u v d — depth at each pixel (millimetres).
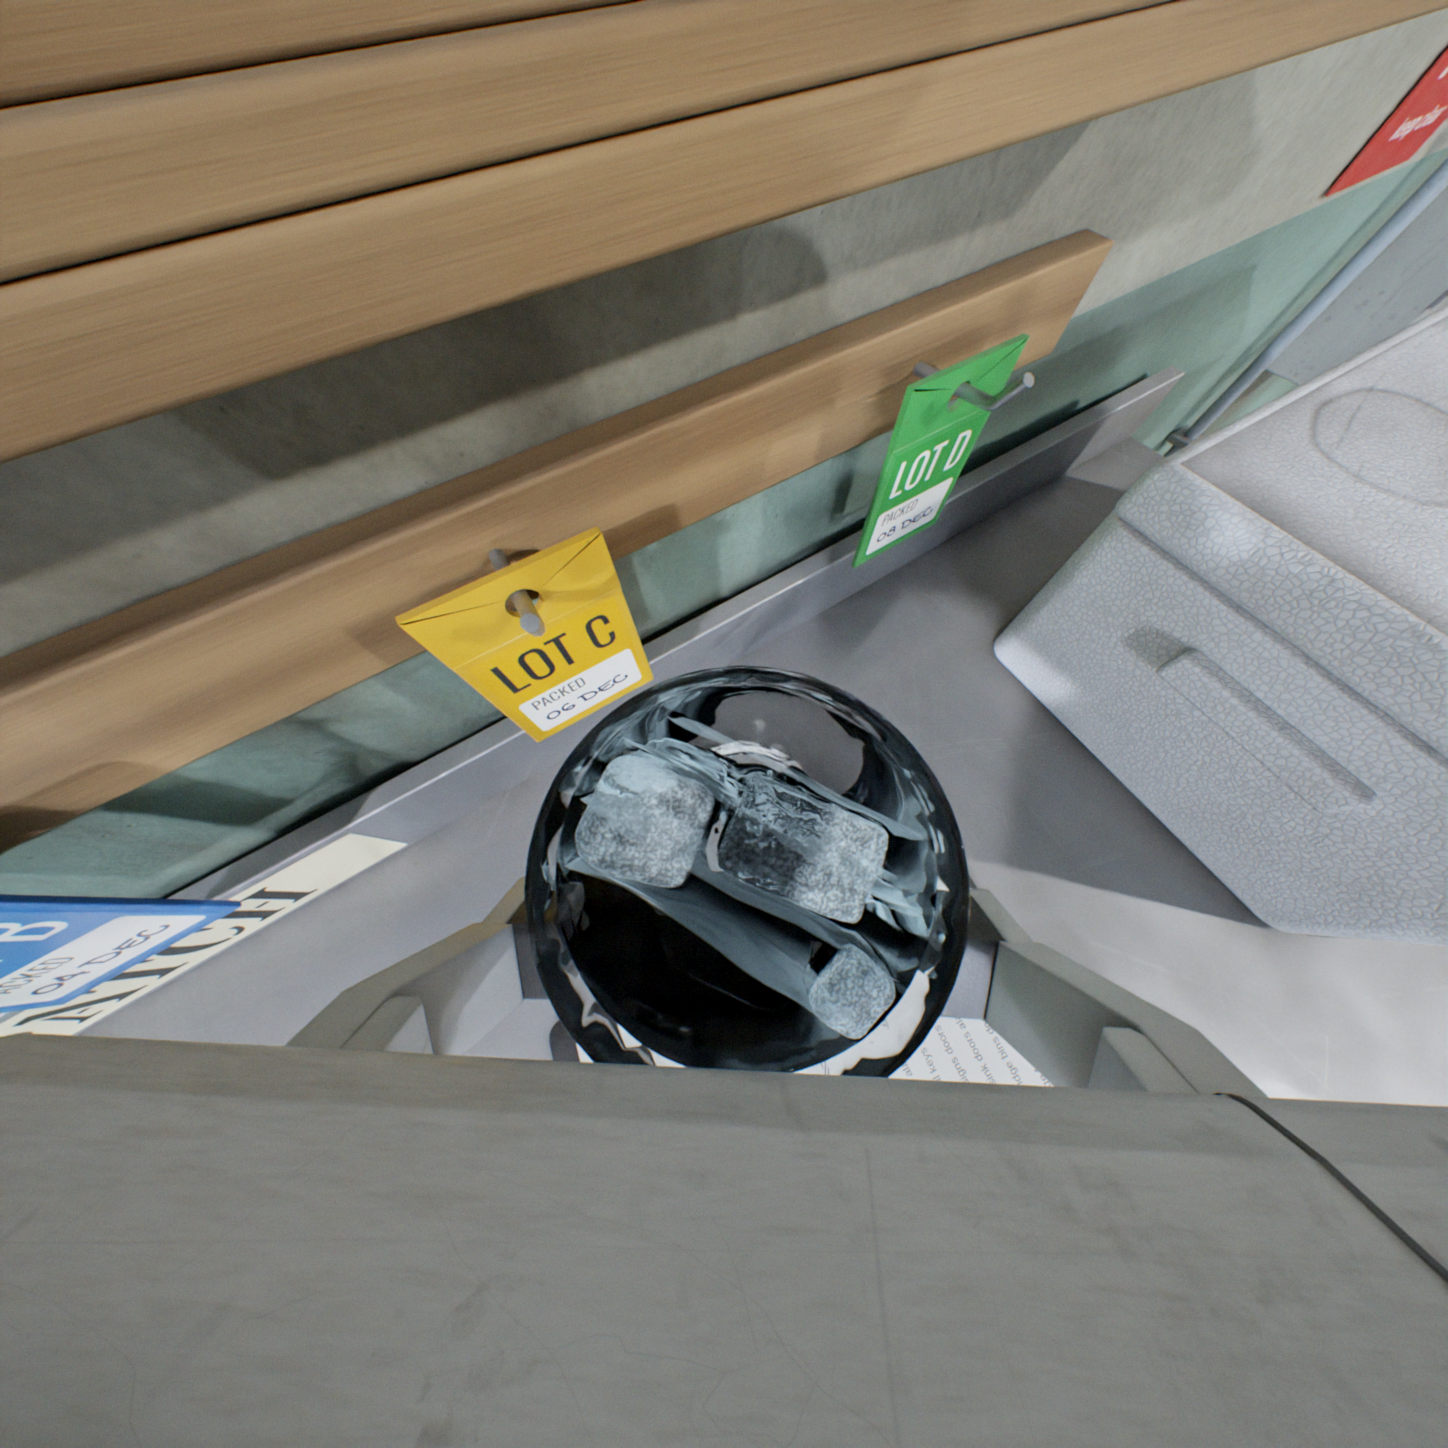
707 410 201
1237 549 228
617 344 181
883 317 230
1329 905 270
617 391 195
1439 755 205
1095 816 347
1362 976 300
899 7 73
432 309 71
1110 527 274
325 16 84
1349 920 265
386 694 254
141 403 62
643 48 62
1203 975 302
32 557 137
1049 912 319
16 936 174
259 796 261
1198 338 494
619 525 223
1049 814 348
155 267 55
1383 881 242
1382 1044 285
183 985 307
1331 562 209
